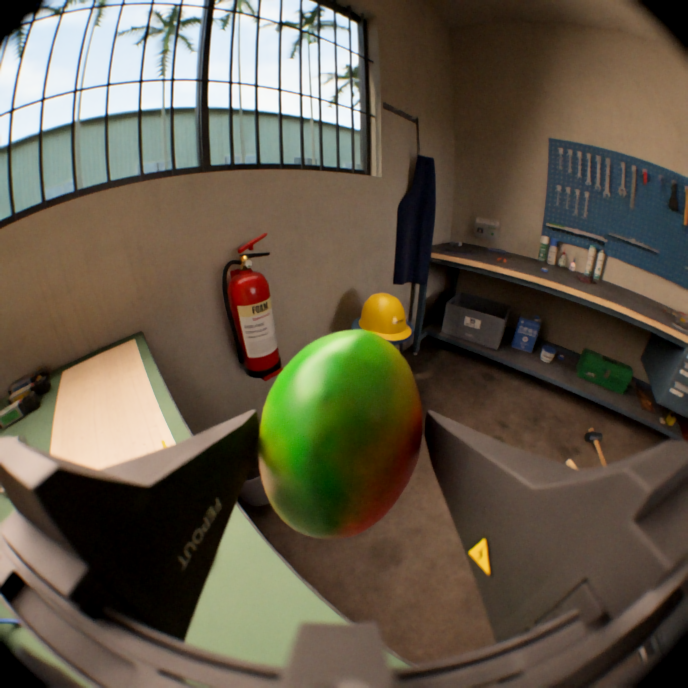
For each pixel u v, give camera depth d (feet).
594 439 3.619
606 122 2.689
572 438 3.935
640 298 3.430
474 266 4.805
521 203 5.307
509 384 5.637
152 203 1.995
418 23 3.077
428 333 6.924
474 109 4.863
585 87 2.539
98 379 1.529
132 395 1.404
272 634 0.460
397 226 5.030
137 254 2.076
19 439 0.802
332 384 0.215
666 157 1.894
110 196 1.650
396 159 4.333
